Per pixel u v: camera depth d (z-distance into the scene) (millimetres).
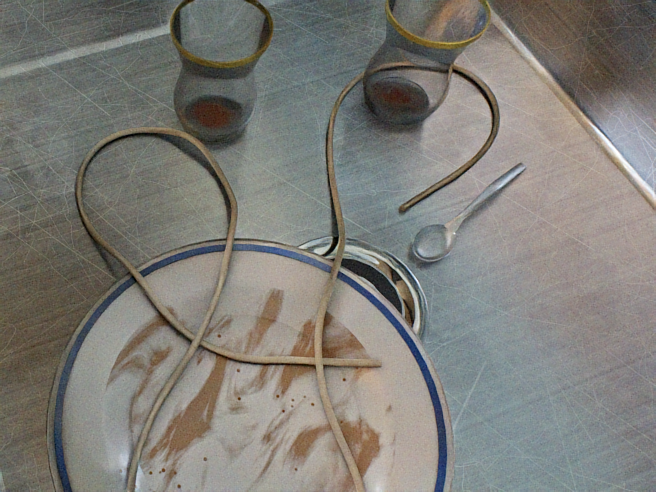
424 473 328
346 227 415
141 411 356
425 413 342
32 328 384
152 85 474
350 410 355
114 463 335
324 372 365
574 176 432
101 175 436
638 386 364
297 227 415
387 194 426
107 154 444
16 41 466
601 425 354
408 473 329
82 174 433
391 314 367
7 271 402
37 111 463
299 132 452
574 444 349
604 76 432
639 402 359
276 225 416
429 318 384
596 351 374
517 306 387
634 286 393
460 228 413
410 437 337
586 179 430
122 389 356
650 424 354
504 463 345
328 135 446
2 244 411
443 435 335
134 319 371
